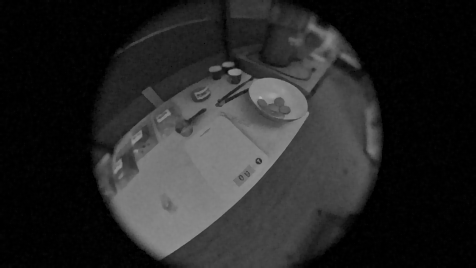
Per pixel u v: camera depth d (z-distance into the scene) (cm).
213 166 22.9
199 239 62.9
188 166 24.6
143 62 20.7
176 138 28.6
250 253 56.7
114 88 18.2
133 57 17.4
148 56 20.6
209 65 41.0
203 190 21.8
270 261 51.2
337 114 128.7
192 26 22.4
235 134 26.8
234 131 27.3
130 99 24.8
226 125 28.2
